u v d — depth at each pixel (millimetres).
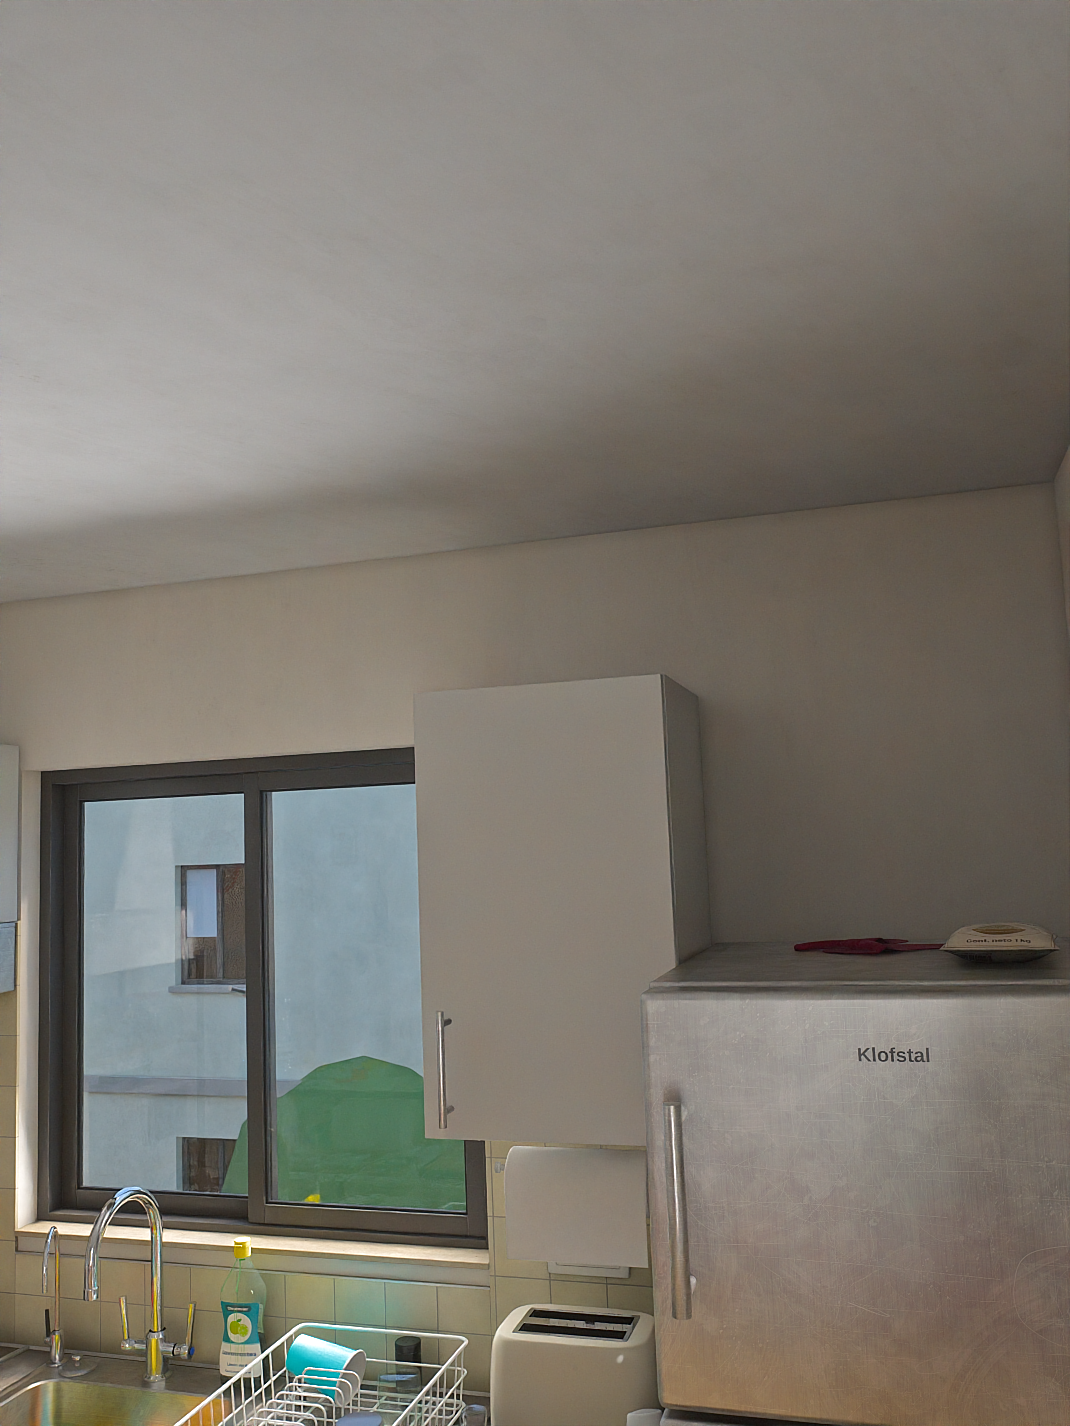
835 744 2010
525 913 1788
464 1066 1791
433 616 2250
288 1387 2025
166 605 2426
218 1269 2234
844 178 1024
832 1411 1306
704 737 2076
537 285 1199
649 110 918
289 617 2340
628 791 1761
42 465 1680
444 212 1055
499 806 1817
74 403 1459
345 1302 2155
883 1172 1316
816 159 994
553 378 1440
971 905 1922
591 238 1110
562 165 989
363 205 1038
